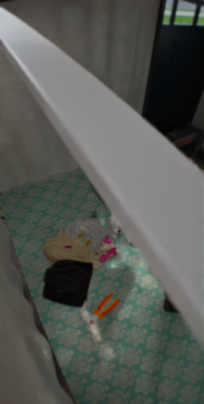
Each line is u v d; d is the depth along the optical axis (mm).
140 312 920
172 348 838
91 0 735
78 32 810
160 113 2256
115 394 732
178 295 62
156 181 80
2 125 984
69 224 1109
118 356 813
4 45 179
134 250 1094
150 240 66
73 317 894
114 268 1033
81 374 768
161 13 850
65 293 928
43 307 910
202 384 757
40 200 1253
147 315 913
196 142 948
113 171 82
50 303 922
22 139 1072
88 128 98
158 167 84
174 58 1806
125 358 810
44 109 126
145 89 1188
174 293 64
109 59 964
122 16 832
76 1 715
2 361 378
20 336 537
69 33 804
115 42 917
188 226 69
